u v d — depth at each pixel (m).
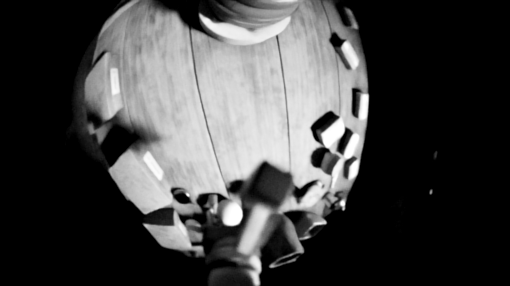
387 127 1.934
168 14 0.170
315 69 0.313
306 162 0.411
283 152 0.374
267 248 0.325
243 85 0.287
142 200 0.236
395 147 2.523
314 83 0.326
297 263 2.271
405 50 0.833
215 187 0.357
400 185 2.415
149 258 1.504
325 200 0.495
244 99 0.298
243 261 0.074
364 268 1.289
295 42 0.275
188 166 0.317
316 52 0.296
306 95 0.332
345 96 0.368
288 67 0.295
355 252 1.927
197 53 0.236
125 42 0.152
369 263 1.331
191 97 0.266
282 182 0.084
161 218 0.302
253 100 0.304
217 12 0.147
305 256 2.395
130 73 0.196
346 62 0.310
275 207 0.069
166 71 0.229
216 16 0.170
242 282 0.062
